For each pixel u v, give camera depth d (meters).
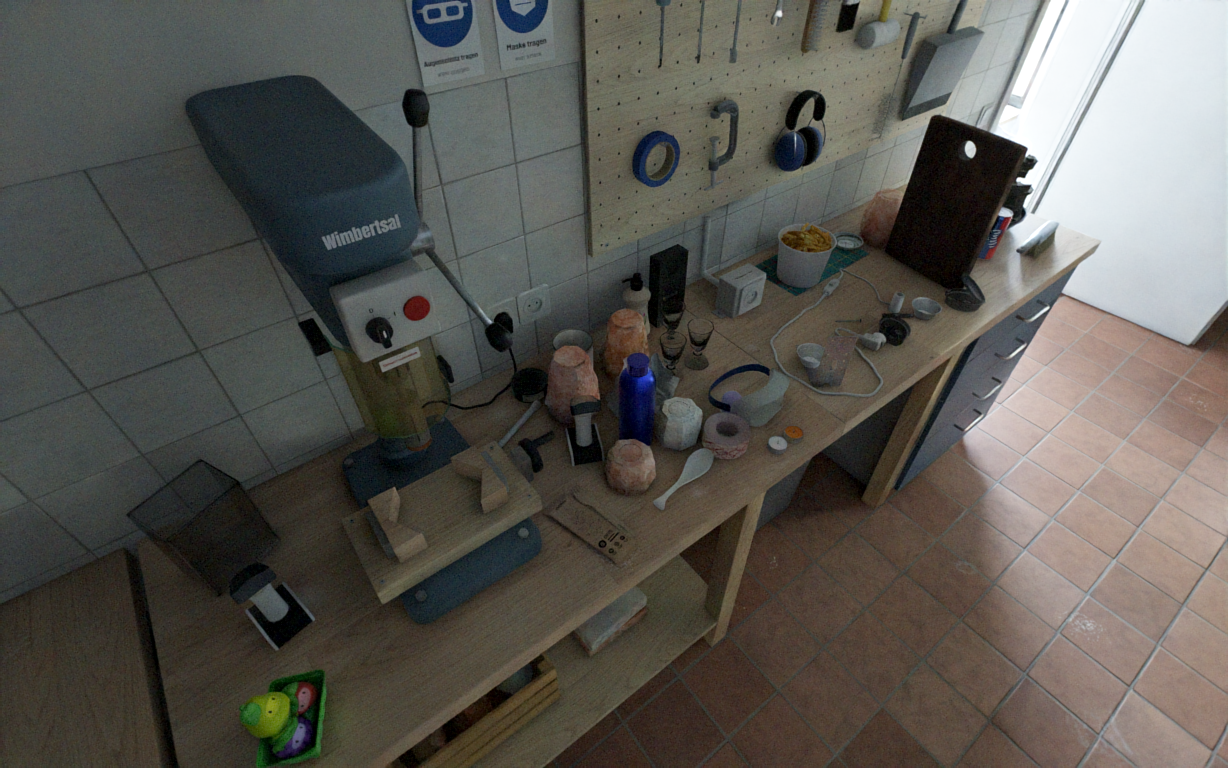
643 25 1.116
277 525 1.105
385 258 0.627
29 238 0.766
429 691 0.895
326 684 0.902
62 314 0.831
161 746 0.852
